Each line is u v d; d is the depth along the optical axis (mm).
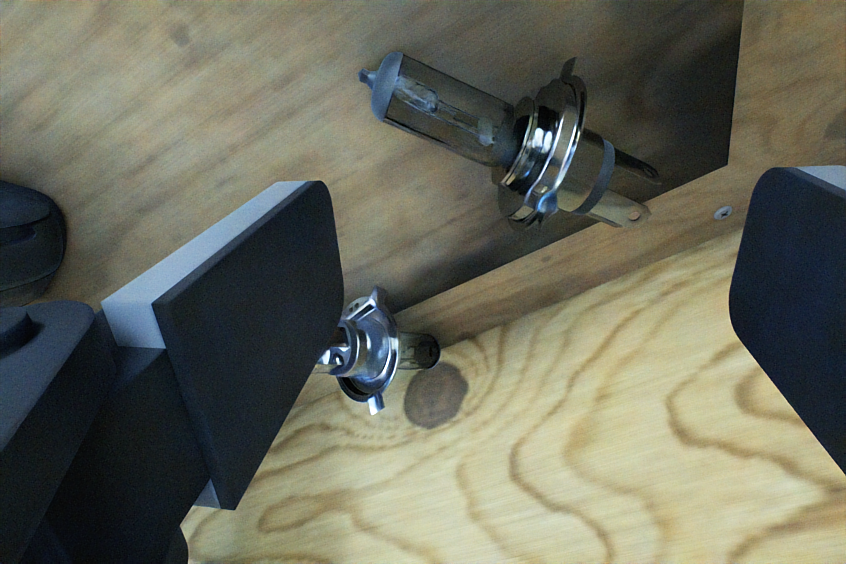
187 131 134
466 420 235
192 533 290
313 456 272
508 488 210
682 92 147
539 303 235
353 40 120
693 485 177
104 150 135
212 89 125
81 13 107
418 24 119
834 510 156
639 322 215
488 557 201
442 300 221
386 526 230
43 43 111
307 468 270
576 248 203
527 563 193
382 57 125
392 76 114
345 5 113
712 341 196
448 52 126
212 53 118
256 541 264
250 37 116
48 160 135
